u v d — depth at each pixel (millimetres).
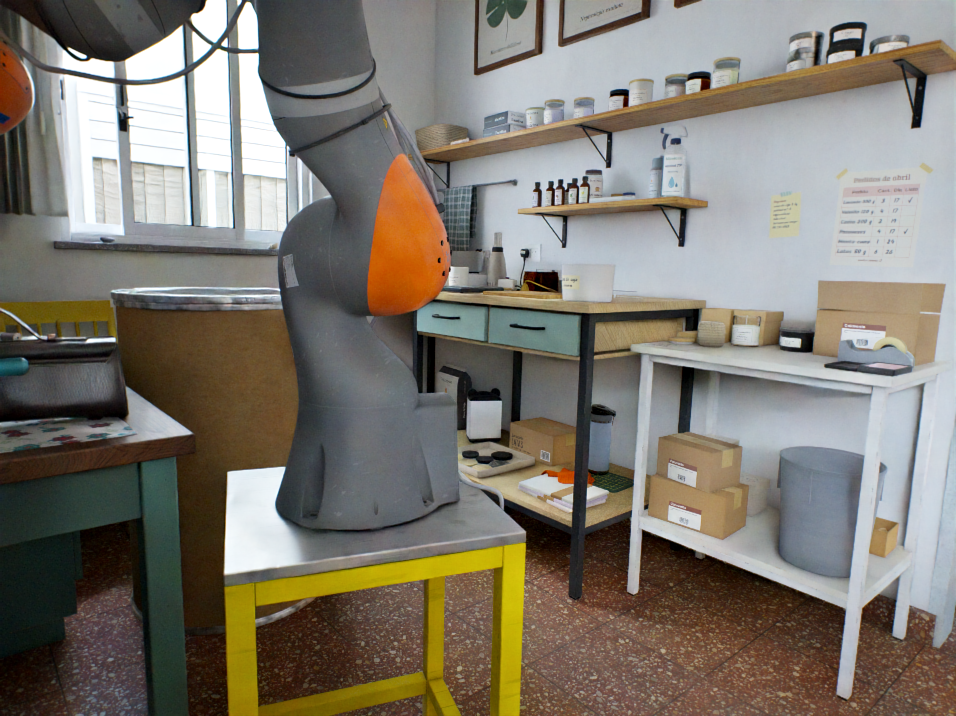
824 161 1828
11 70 603
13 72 605
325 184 772
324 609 1821
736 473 1805
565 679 1535
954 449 1639
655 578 2051
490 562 826
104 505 814
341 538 802
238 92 2623
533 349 1968
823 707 1457
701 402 2190
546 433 2439
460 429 2918
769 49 1922
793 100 1880
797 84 1729
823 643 1711
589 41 2435
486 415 2694
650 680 1539
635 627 1766
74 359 866
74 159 3911
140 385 1620
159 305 1558
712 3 2048
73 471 760
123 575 1989
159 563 858
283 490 878
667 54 2185
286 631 1707
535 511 2013
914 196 1666
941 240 1629
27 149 2112
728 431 2121
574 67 2501
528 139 2549
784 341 1757
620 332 1941
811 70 1642
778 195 1934
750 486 1898
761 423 2032
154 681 874
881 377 1343
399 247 794
